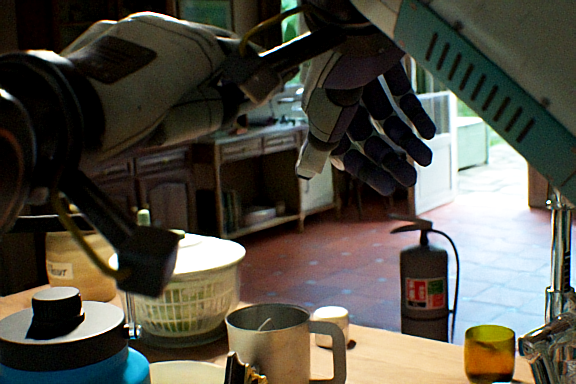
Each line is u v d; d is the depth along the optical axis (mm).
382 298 4611
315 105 486
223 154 5575
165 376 1109
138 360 722
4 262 4897
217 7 6160
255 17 6527
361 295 4691
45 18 4573
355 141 557
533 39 321
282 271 5297
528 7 326
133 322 699
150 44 383
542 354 593
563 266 628
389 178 532
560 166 336
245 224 5983
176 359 1376
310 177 565
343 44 422
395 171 539
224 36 448
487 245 5674
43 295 696
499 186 7973
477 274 4975
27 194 293
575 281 4693
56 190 300
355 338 1435
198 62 388
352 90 470
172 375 1110
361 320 4257
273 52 393
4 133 264
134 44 379
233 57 375
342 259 5521
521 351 597
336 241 6046
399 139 547
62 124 305
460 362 1295
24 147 279
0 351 664
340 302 4582
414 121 538
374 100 546
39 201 311
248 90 378
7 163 269
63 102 315
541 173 353
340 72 450
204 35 399
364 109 7669
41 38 4624
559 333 606
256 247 5990
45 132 295
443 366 1283
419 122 534
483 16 324
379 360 1327
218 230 5642
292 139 6174
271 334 1111
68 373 655
